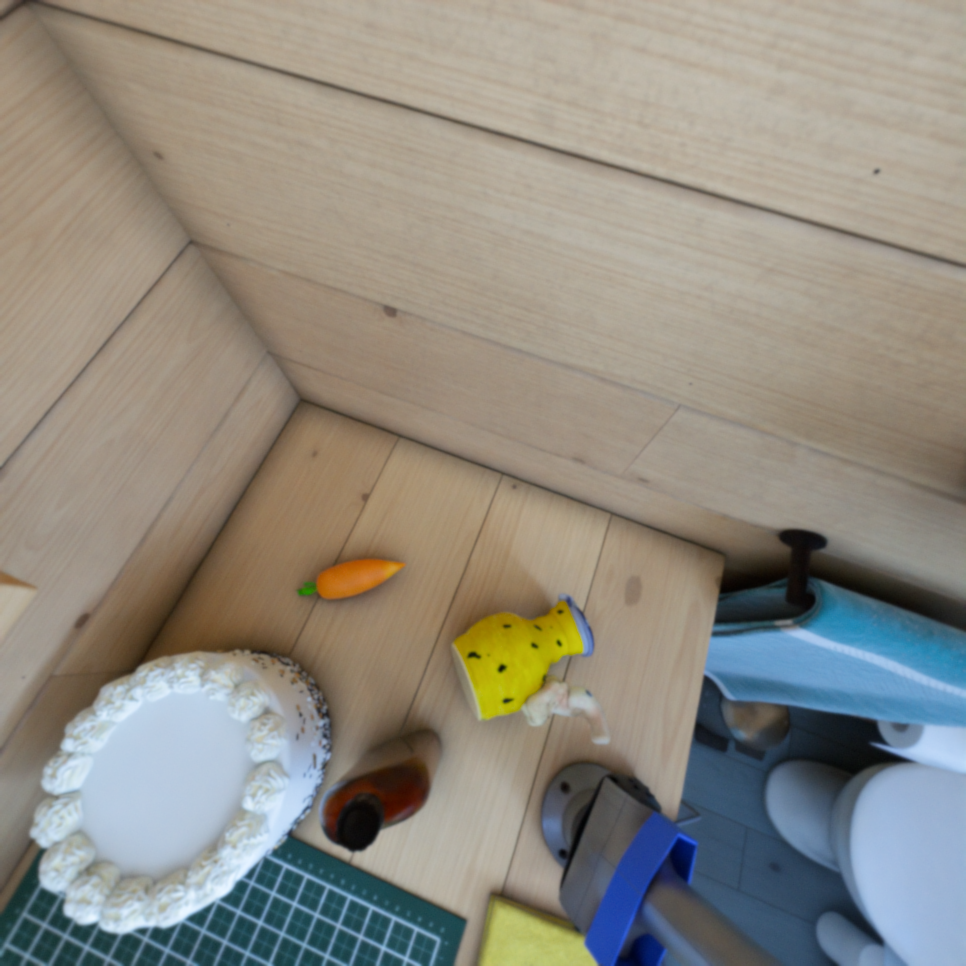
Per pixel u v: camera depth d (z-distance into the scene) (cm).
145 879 36.9
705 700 124.6
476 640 47.9
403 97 23.3
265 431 62.4
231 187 33.6
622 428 43.2
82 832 38.0
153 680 40.8
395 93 23.3
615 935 34.5
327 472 63.7
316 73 23.8
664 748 52.8
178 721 41.4
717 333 29.3
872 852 86.7
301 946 45.3
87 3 25.0
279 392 62.4
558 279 30.1
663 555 60.9
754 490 44.4
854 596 45.8
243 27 23.1
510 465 61.4
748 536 54.1
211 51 25.4
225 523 61.0
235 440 57.1
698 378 33.5
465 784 50.9
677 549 61.2
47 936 45.0
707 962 30.3
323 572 55.8
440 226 29.8
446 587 58.6
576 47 18.9
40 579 39.1
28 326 31.9
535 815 50.1
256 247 39.0
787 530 48.9
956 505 35.6
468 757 51.9
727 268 25.1
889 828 88.0
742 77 17.8
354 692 53.9
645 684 55.2
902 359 26.1
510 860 48.6
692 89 18.7
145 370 41.7
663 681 55.3
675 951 32.3
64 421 36.4
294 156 29.0
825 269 23.2
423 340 42.3
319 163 28.8
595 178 23.4
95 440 39.5
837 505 41.5
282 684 46.0
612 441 46.0
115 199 34.4
